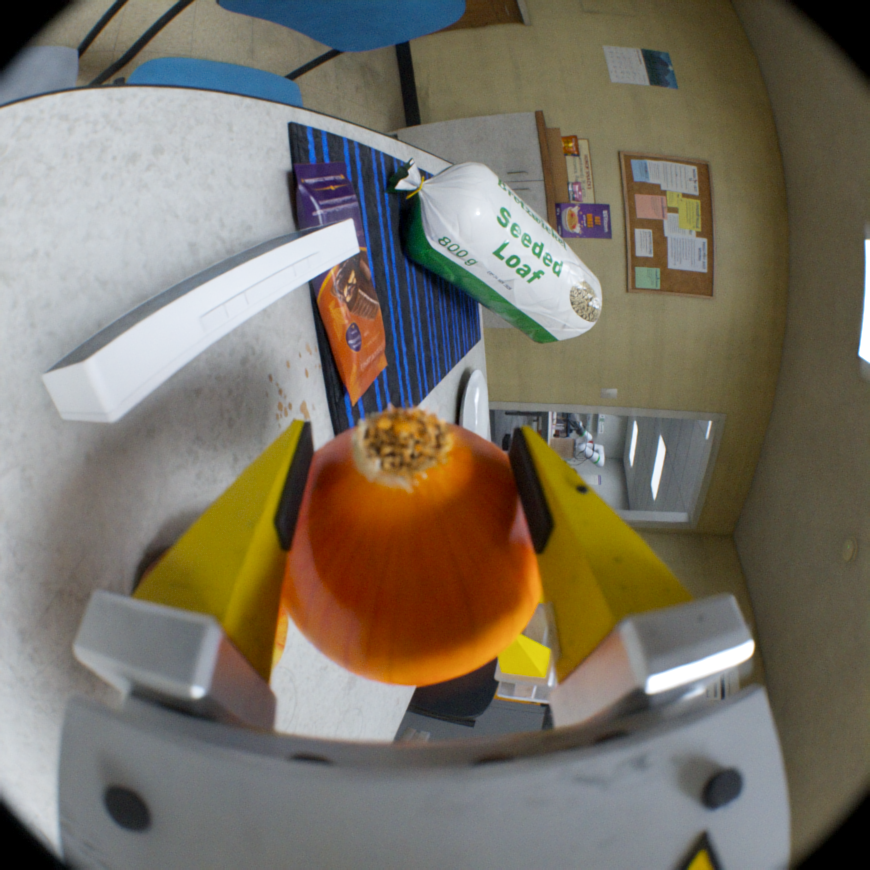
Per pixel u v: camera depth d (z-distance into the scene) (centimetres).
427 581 7.9
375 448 8.6
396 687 49.8
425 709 80.9
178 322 12.0
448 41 164.2
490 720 151.2
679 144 159.2
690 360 224.0
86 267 12.1
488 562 8.4
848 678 72.4
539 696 20.0
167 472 18.3
